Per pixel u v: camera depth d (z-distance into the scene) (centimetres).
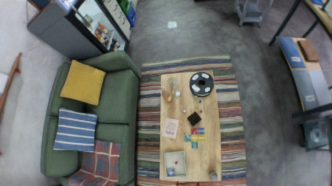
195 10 188.2
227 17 166.9
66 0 63.0
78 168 99.2
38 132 86.9
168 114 97.7
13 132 62.3
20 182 55.4
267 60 128.6
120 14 159.3
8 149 54.5
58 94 94.5
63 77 100.8
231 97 128.0
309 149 69.4
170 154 86.7
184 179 78.0
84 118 100.1
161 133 94.1
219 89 134.7
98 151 97.2
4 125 55.3
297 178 74.3
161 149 89.9
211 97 93.2
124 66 123.7
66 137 83.9
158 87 155.2
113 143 98.5
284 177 81.1
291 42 103.4
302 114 82.5
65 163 86.3
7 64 59.7
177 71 156.0
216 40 157.5
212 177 63.4
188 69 153.0
